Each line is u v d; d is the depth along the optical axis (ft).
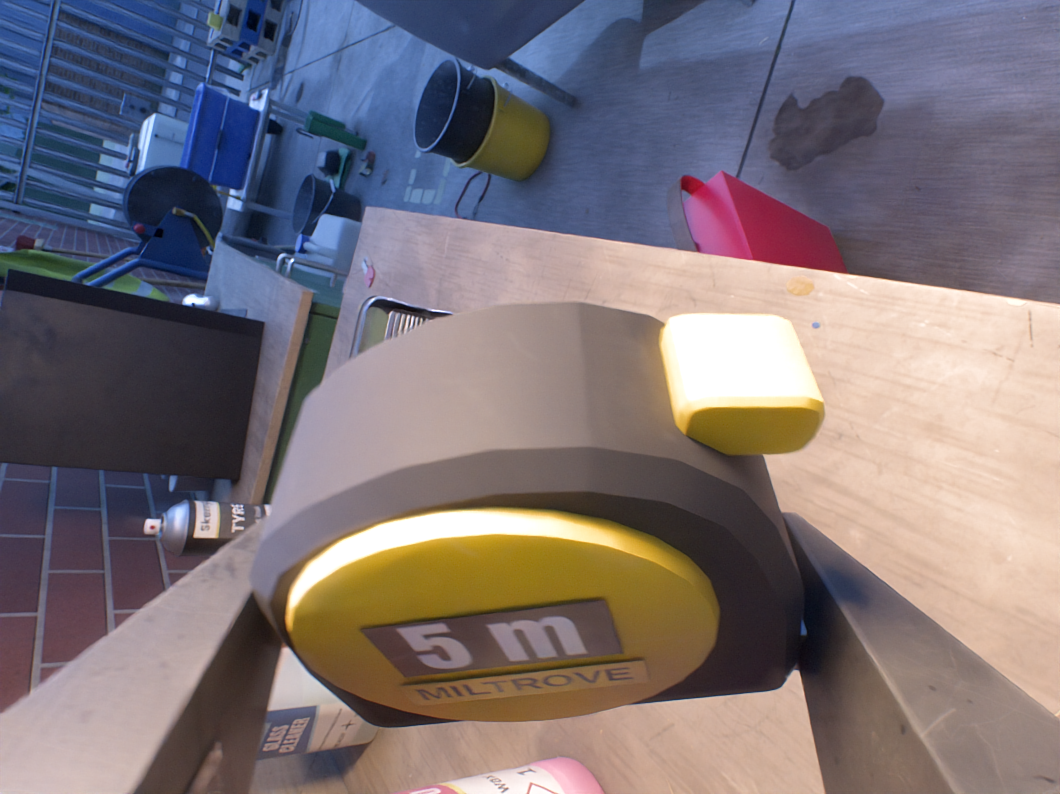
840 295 1.129
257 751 0.295
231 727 0.267
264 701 0.302
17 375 2.969
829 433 1.105
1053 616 0.834
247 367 3.537
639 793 1.296
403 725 0.358
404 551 0.218
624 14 6.459
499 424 0.220
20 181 19.384
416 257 2.509
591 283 1.661
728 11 5.374
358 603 0.240
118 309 3.205
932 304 1.008
